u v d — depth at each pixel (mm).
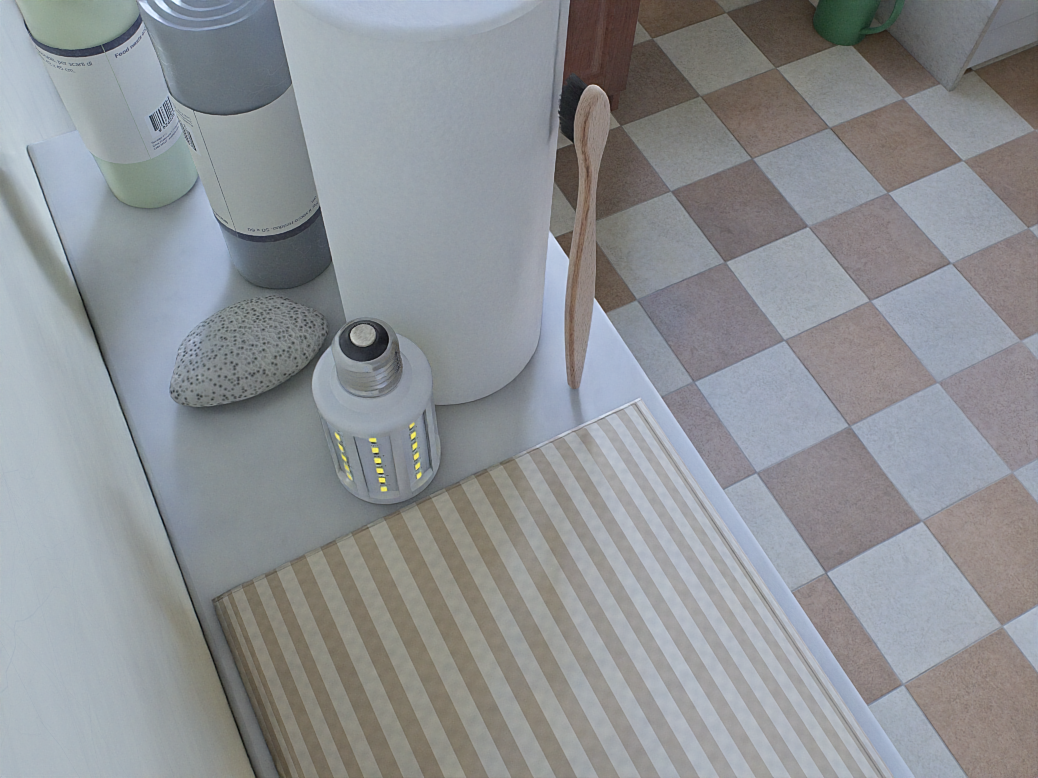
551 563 441
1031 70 2176
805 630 434
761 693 415
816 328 1815
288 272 504
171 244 529
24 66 802
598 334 508
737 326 1812
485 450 473
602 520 452
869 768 402
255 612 427
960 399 1748
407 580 435
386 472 433
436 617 427
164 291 514
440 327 422
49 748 182
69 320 439
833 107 2100
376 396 391
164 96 493
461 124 320
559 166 1993
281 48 399
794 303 1842
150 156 508
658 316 1817
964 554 1602
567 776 397
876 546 1606
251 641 421
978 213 1965
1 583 195
